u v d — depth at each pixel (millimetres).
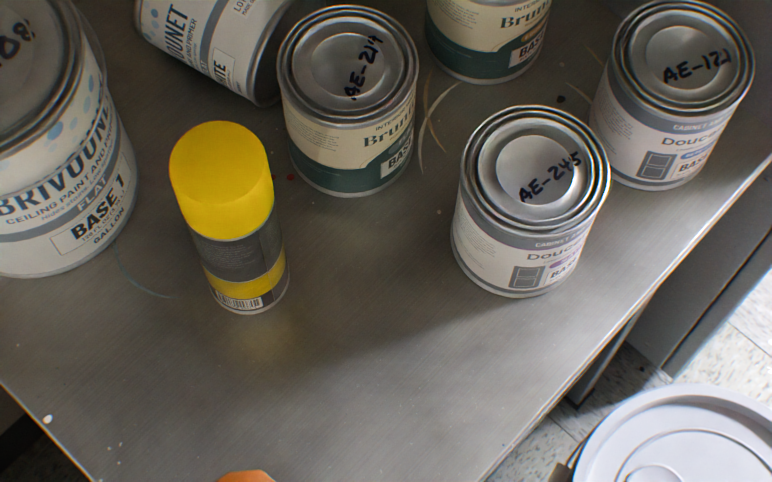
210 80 964
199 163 707
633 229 907
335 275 890
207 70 906
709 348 1682
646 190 920
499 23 879
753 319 1702
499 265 833
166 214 911
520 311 878
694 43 840
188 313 876
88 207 836
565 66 971
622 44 834
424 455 831
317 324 873
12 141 722
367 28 844
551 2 998
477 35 897
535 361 861
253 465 827
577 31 986
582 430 1630
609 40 982
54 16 756
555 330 872
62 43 747
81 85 748
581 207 785
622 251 899
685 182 922
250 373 856
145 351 863
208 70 904
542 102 956
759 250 1208
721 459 1258
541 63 972
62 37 749
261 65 885
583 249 900
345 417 843
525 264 820
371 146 844
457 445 834
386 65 831
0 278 888
